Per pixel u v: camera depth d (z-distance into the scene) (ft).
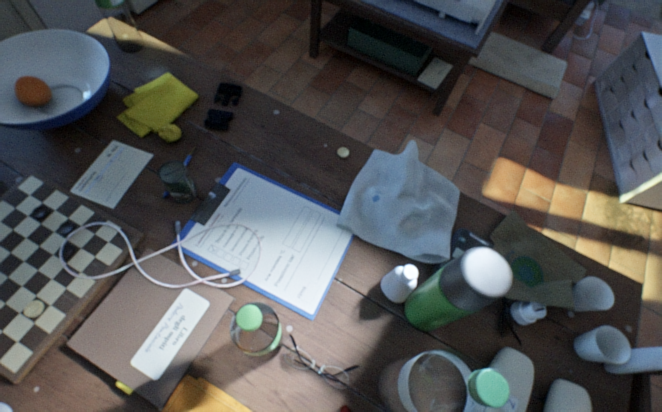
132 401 1.883
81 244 2.221
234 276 2.227
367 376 2.023
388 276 2.083
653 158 5.328
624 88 6.212
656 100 5.479
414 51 6.212
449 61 6.411
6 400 1.844
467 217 2.563
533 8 6.986
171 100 2.782
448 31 5.150
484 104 6.589
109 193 2.439
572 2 6.715
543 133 6.352
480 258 1.478
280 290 2.204
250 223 2.402
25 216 2.281
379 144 5.967
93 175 2.493
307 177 2.623
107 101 2.821
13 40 2.651
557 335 2.211
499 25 7.777
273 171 2.626
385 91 6.561
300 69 6.665
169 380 1.897
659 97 5.434
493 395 1.068
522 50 7.320
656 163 5.261
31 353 1.919
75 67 2.822
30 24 5.452
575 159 6.125
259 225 2.400
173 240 2.318
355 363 2.050
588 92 6.953
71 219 2.294
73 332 2.018
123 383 1.876
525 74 6.888
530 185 5.792
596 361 2.155
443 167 5.833
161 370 1.917
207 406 1.882
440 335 2.159
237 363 2.005
